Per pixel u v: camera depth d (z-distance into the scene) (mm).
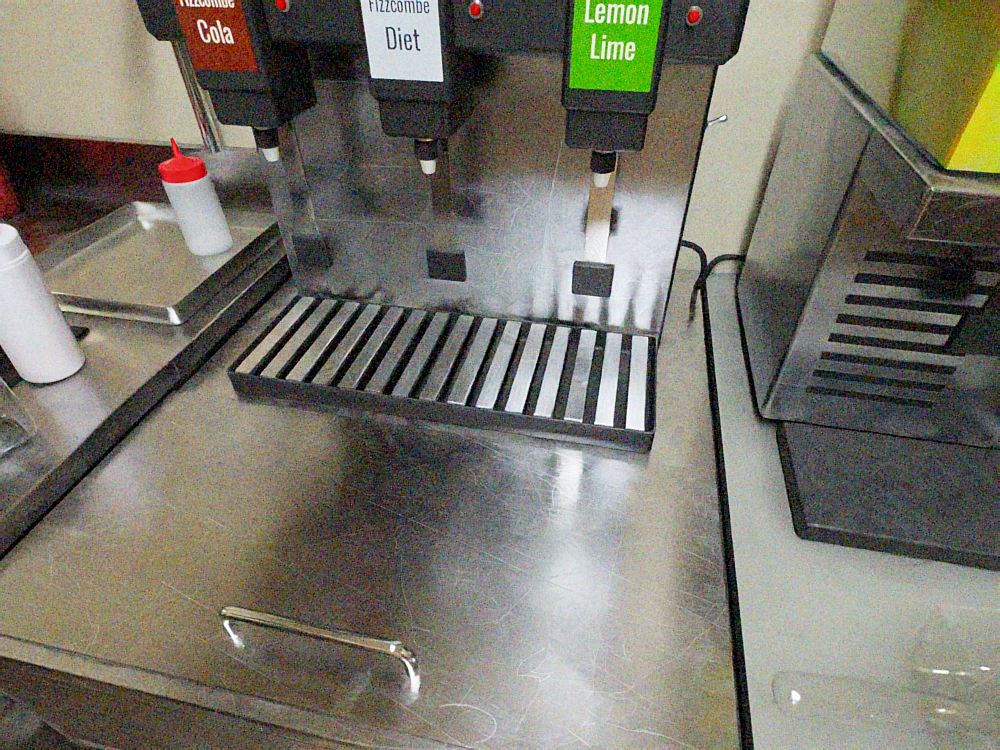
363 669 398
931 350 489
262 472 535
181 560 464
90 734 521
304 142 607
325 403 612
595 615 428
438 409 582
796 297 511
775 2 631
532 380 645
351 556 466
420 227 643
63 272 775
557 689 388
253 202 913
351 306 713
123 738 502
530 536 481
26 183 984
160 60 817
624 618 426
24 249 535
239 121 479
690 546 473
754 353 628
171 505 506
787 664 408
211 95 470
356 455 551
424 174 602
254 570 457
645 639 414
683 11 380
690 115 513
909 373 509
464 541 477
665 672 396
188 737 449
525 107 538
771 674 403
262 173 876
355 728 377
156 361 628
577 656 404
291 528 487
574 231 607
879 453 534
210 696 392
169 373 630
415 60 415
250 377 611
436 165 522
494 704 380
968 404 516
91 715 470
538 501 509
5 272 518
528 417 562
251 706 387
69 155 929
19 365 578
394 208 634
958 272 444
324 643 412
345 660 402
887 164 366
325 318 700
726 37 384
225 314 709
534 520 493
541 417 560
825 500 492
